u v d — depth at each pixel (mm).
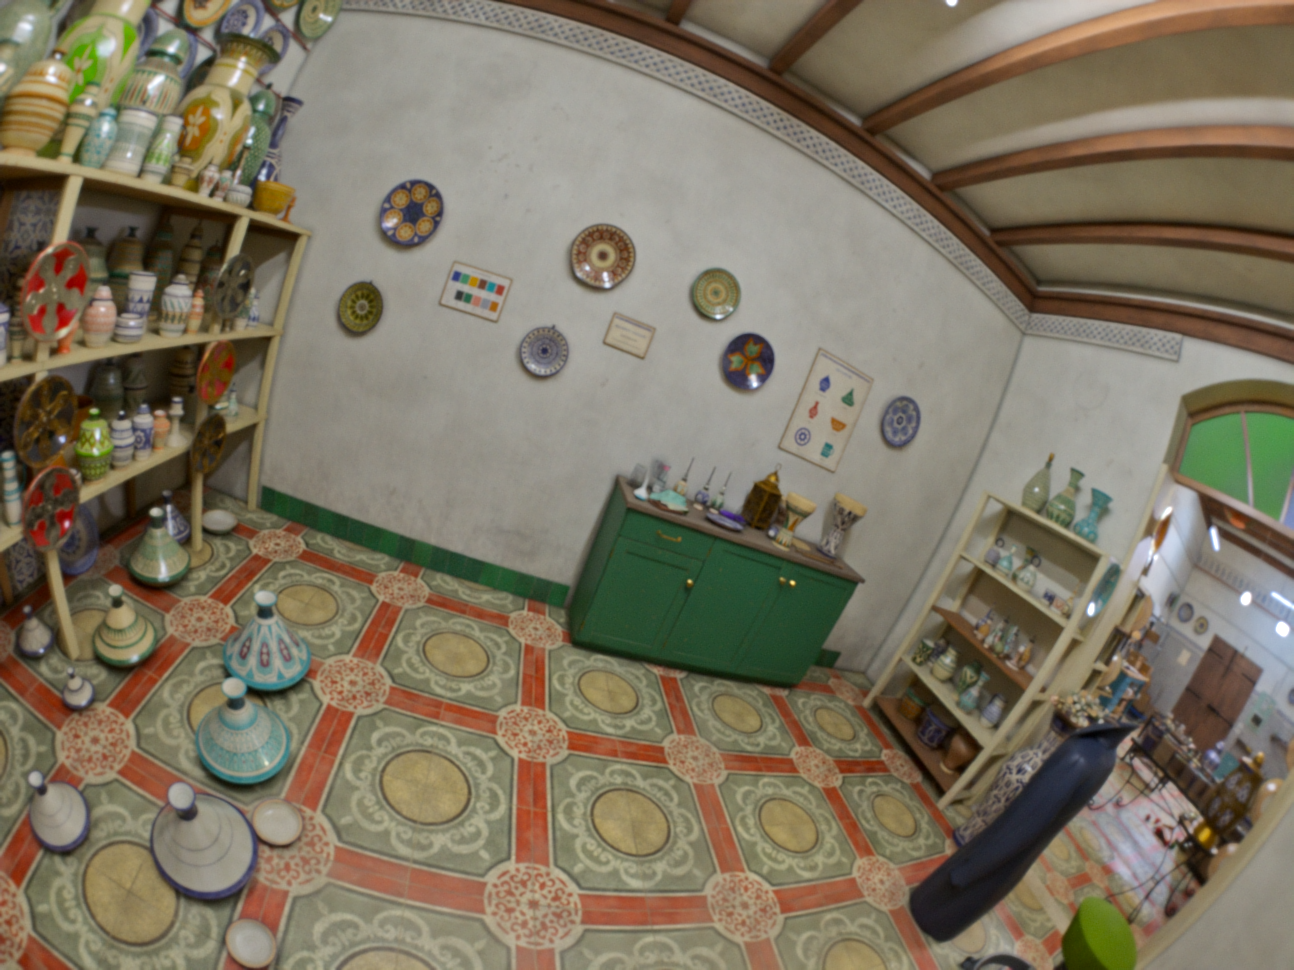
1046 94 980
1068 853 1674
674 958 1017
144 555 1294
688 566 2329
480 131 1817
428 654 1932
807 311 2375
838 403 2580
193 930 492
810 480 2729
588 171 1978
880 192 2154
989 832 1209
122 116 466
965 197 2163
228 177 1068
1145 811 2183
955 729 2272
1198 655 4248
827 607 2577
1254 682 2760
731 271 2251
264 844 842
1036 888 1404
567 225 2064
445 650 2008
